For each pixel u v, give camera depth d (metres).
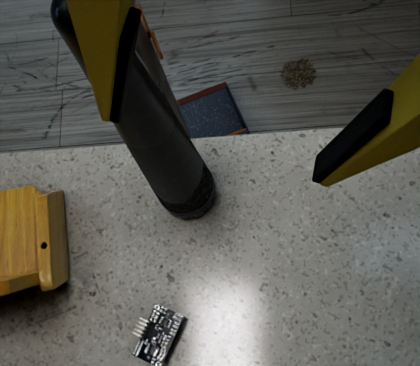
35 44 1.582
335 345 0.386
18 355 0.409
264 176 0.427
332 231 0.409
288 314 0.396
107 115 0.122
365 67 1.446
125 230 0.428
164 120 0.289
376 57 1.451
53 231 0.406
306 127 1.417
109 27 0.089
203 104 1.463
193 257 0.415
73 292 0.418
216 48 1.512
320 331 0.390
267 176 0.427
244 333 0.395
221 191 0.428
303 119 1.424
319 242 0.408
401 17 1.476
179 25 1.547
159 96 0.277
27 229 0.428
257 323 0.396
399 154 0.107
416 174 0.414
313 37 1.488
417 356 0.378
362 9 1.496
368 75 1.439
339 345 0.386
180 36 1.536
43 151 0.455
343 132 0.118
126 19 0.097
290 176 0.425
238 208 0.422
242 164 0.432
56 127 1.498
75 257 0.426
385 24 1.475
